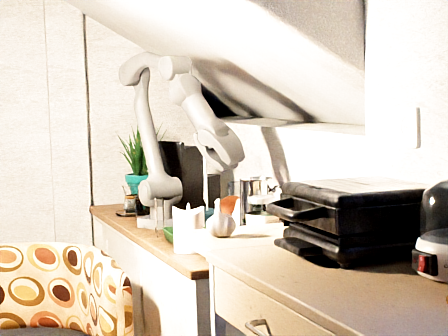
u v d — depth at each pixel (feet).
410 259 5.215
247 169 9.574
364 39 6.962
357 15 6.938
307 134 8.068
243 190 8.008
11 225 10.396
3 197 10.347
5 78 10.256
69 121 10.401
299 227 5.528
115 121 10.655
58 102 10.349
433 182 6.153
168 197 8.794
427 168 6.215
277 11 6.749
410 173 6.432
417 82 6.272
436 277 4.549
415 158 6.356
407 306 4.156
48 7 10.239
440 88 6.005
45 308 8.871
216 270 5.565
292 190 5.496
